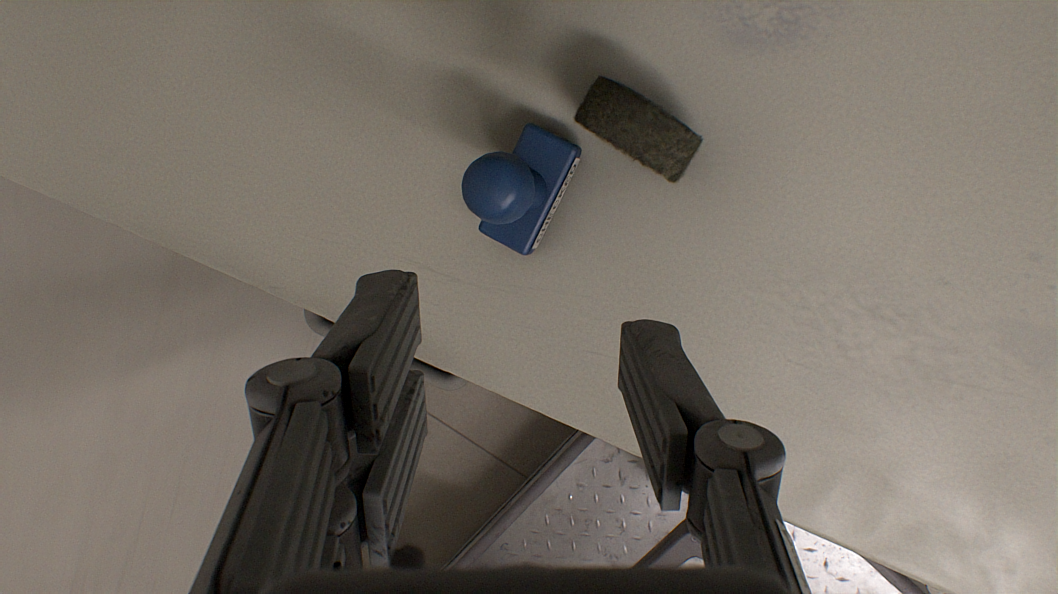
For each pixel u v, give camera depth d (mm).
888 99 280
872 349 295
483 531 1137
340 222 357
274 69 355
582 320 329
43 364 582
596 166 316
